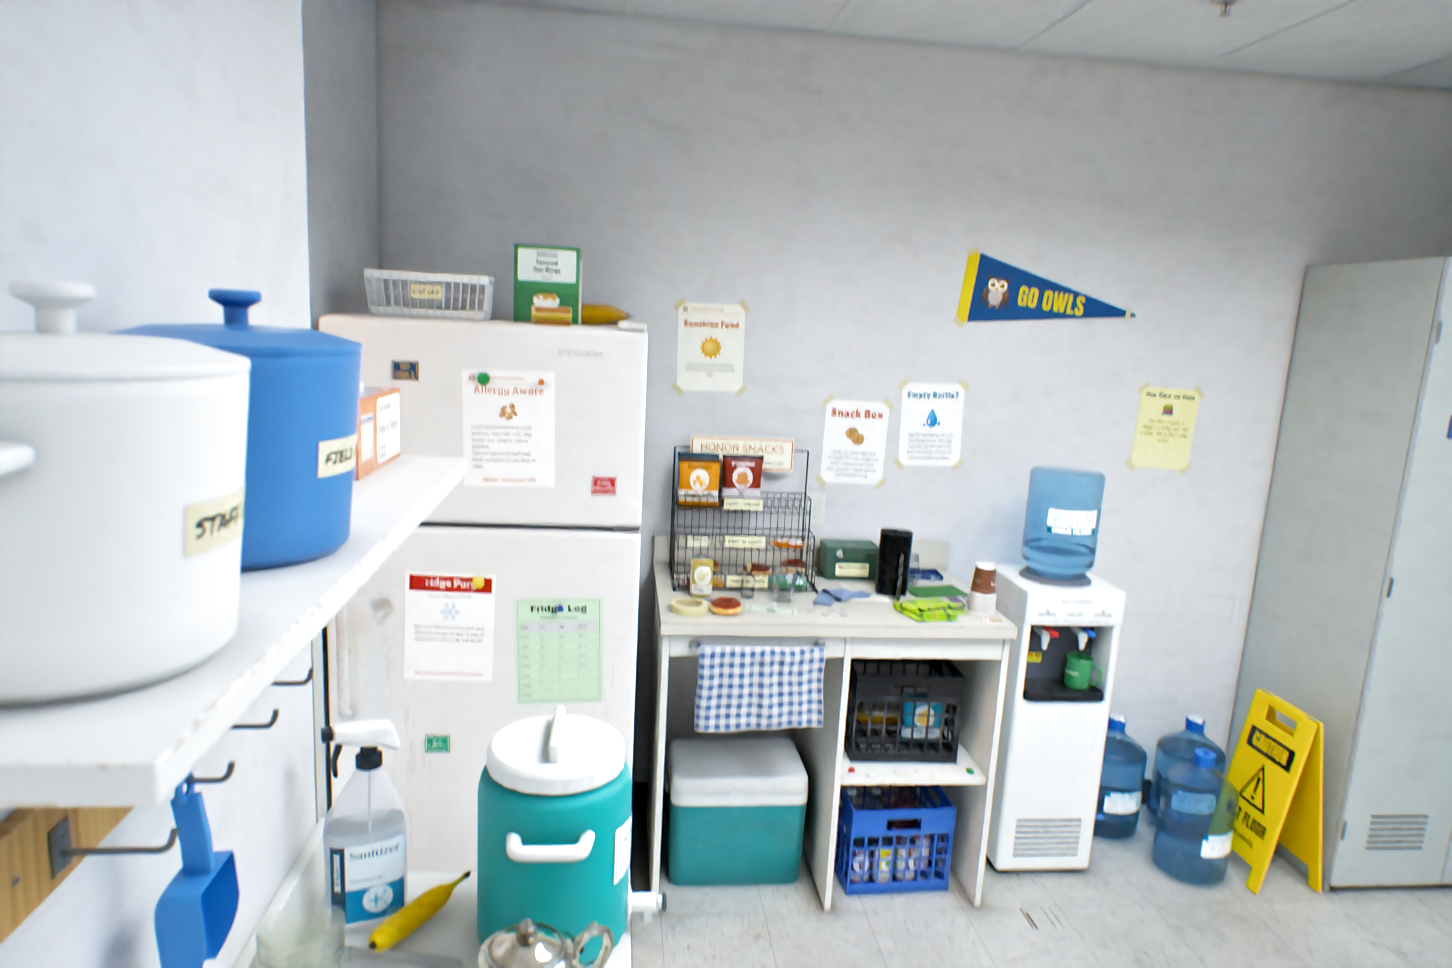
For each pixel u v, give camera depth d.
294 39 1.158
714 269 3.013
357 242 2.645
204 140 0.920
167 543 0.491
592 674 2.413
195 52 0.895
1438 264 2.705
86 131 0.718
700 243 2.992
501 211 2.906
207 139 0.926
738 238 3.003
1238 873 3.136
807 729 3.135
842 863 3.057
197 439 0.495
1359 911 2.962
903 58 2.955
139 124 0.796
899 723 2.849
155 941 0.871
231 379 0.517
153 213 0.825
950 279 3.105
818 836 2.924
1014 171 3.062
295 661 1.234
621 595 2.382
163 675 0.507
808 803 3.083
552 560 2.345
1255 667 3.418
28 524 0.447
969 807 2.938
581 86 2.864
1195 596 3.430
